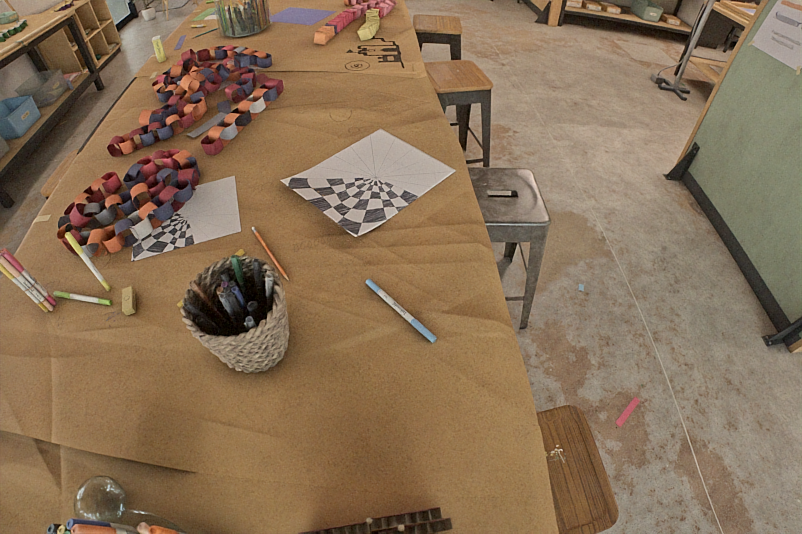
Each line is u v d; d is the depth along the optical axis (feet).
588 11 14.055
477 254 2.953
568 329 5.943
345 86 4.479
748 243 6.482
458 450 2.098
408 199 3.294
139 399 2.158
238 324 2.195
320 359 2.425
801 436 4.666
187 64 4.579
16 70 9.392
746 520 4.035
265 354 2.199
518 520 1.853
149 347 2.420
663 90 11.400
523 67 11.469
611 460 4.685
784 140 5.464
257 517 1.838
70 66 10.698
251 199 3.285
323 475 2.000
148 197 3.300
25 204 7.626
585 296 6.320
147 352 2.396
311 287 2.751
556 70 11.509
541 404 5.218
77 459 1.917
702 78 12.576
